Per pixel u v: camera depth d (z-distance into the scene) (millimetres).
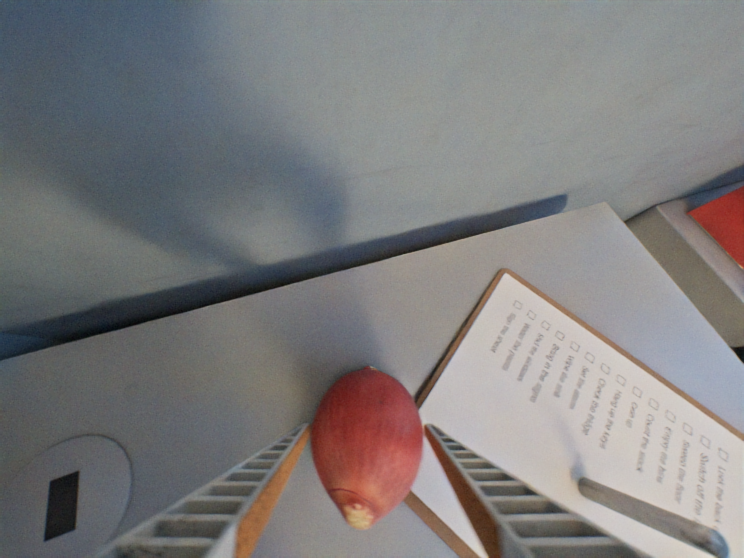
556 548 55
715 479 186
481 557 153
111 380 175
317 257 275
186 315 199
